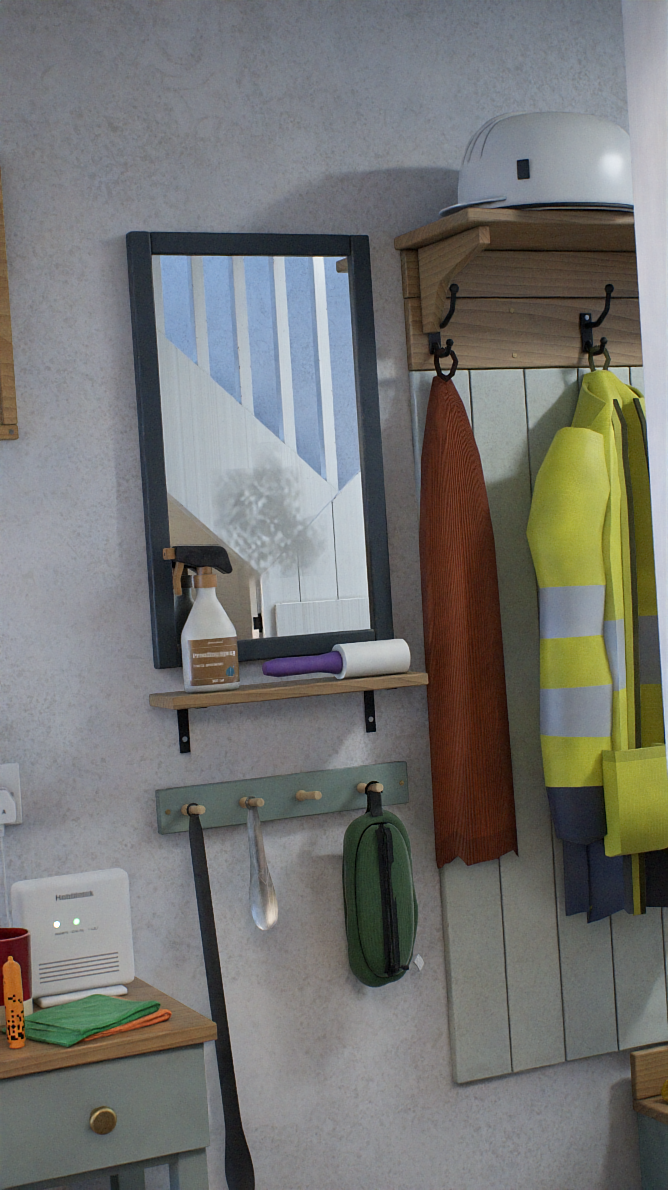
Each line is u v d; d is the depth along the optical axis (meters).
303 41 2.736
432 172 2.826
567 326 2.902
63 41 2.582
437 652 2.752
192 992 2.653
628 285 2.953
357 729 2.766
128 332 2.619
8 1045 2.238
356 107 2.772
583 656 2.736
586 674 2.734
